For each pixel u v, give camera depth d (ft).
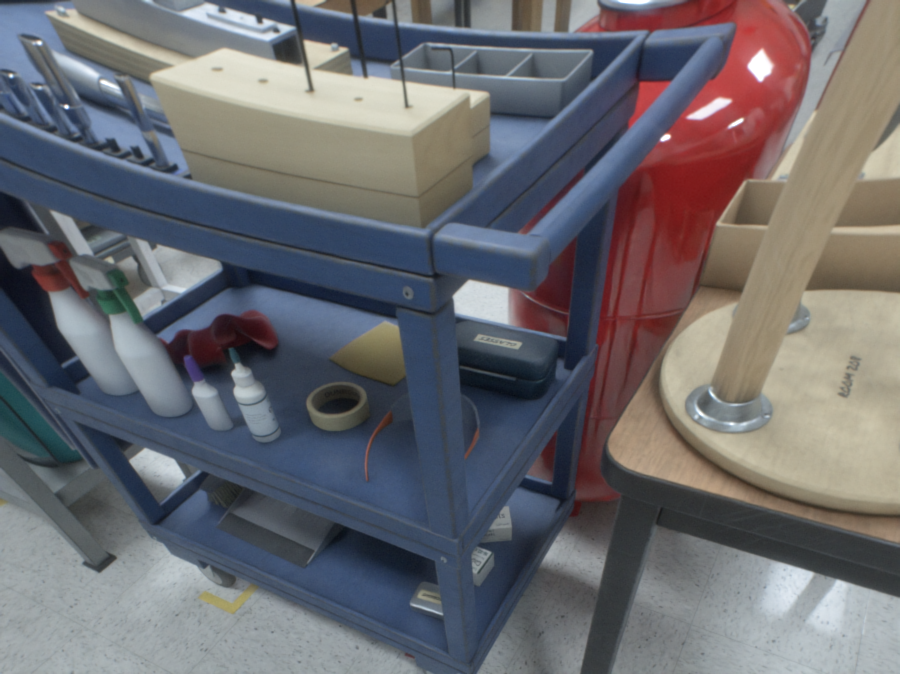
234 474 2.783
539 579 4.412
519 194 1.731
